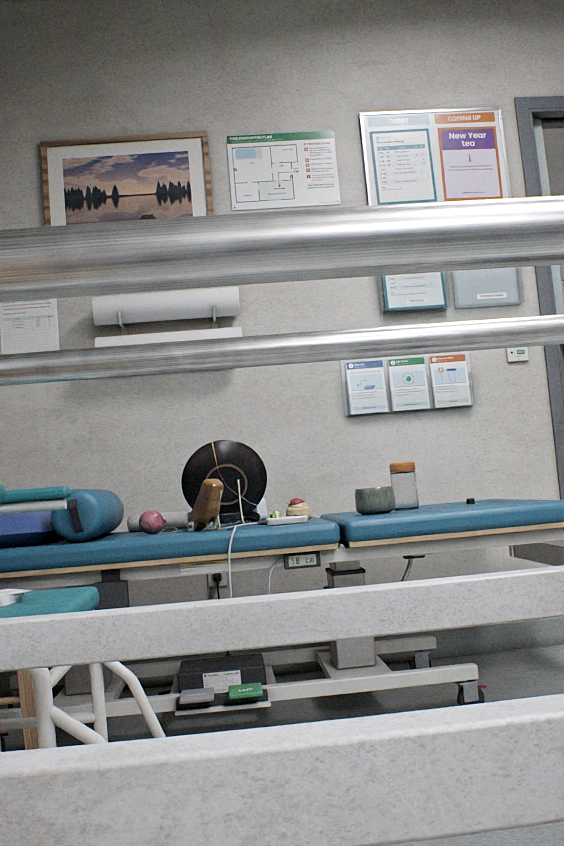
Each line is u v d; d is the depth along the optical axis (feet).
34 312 10.293
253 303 10.488
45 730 3.828
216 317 10.424
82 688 8.089
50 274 1.488
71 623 3.341
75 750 1.497
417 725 1.480
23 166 10.434
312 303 10.538
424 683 7.743
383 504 8.251
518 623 10.376
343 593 3.424
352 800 1.438
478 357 10.625
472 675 7.779
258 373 10.421
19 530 7.667
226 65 10.715
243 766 1.430
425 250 1.538
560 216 1.549
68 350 3.459
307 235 1.513
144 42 10.668
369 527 7.563
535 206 1.556
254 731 1.532
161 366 3.464
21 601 4.772
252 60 10.744
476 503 8.804
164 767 1.421
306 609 3.407
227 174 10.599
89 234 1.494
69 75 10.567
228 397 10.373
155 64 10.654
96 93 10.572
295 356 3.504
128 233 1.497
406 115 10.770
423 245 1.534
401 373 10.492
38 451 10.166
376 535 7.567
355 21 10.882
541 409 10.626
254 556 7.656
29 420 10.188
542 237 1.550
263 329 10.470
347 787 1.439
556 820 1.460
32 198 10.409
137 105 10.594
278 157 10.649
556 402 10.604
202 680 8.124
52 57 10.572
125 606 7.402
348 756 1.443
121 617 3.356
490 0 11.036
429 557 10.379
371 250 1.528
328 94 10.774
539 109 10.910
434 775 1.450
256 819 1.424
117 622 3.353
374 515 8.123
